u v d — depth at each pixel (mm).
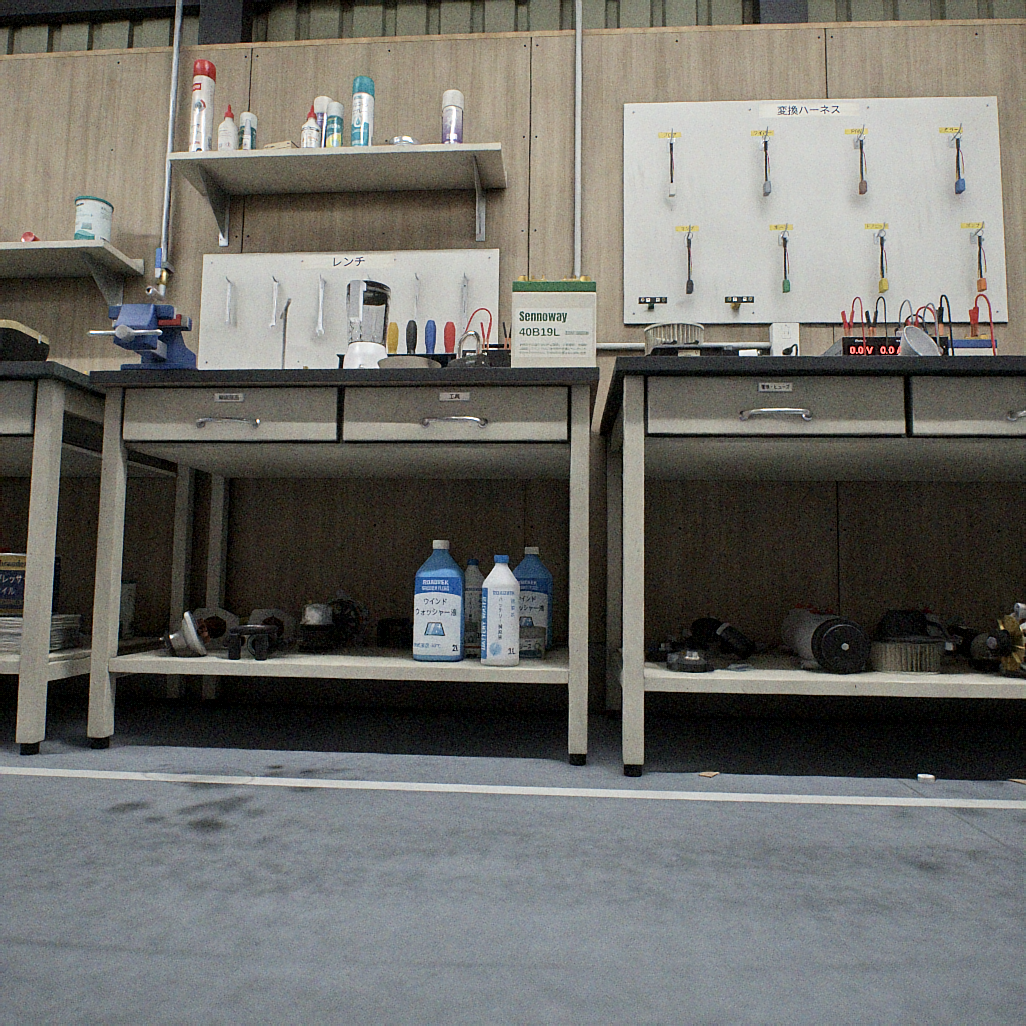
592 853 1104
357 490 2332
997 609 2174
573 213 2355
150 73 2494
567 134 2377
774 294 2279
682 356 1557
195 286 2422
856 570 2210
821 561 2219
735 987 742
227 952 796
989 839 1176
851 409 1556
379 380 1680
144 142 2475
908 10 2486
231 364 2380
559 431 1675
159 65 2494
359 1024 672
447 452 1774
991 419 1535
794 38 2351
